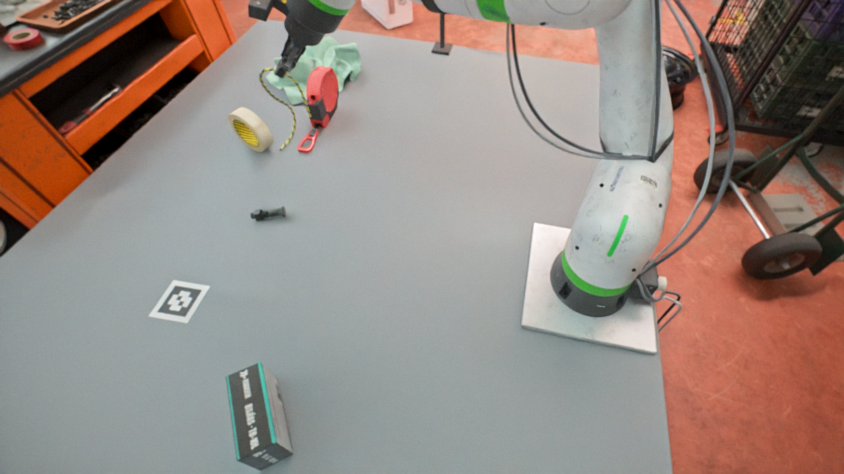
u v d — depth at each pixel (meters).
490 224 0.946
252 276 0.840
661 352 1.494
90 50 1.006
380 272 0.856
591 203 0.681
